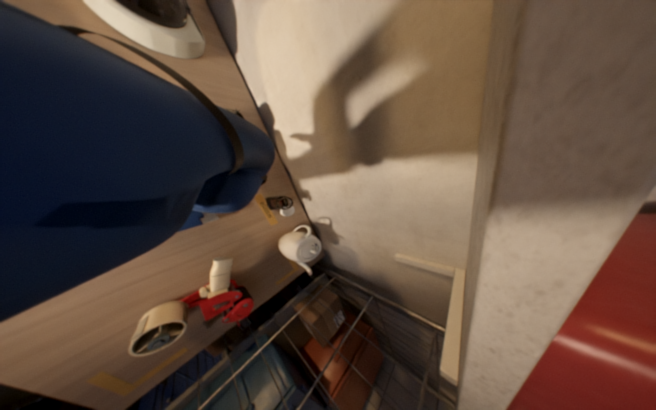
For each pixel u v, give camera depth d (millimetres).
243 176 125
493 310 62
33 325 239
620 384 64
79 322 268
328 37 247
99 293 281
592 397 74
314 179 477
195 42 317
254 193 149
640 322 66
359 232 473
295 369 483
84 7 252
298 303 601
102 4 240
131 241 56
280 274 556
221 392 375
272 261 530
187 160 53
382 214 374
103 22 266
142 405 879
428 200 283
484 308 64
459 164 226
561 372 78
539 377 88
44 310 244
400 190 309
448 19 165
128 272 303
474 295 66
